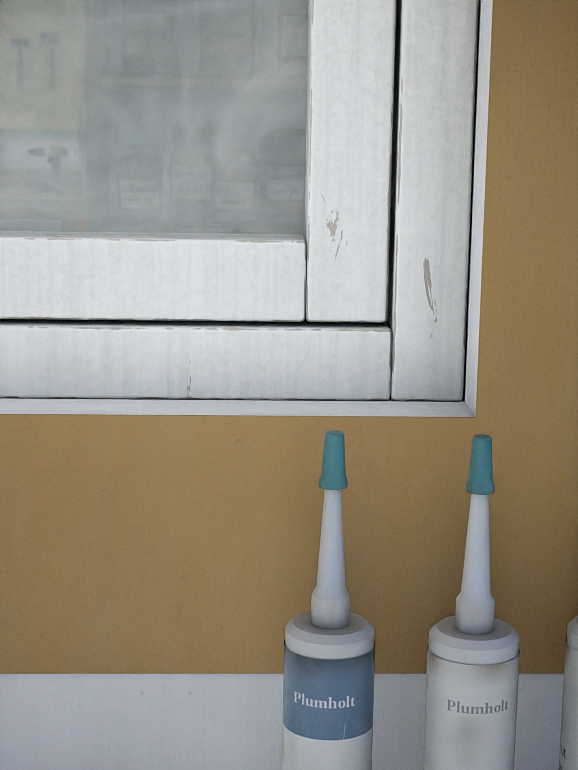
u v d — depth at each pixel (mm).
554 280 949
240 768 1006
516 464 971
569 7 917
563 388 962
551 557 984
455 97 966
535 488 974
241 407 980
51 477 960
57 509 965
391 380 1002
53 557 971
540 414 965
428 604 987
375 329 995
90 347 988
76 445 957
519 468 971
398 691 1000
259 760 1005
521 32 919
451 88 965
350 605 985
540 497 976
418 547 979
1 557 969
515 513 977
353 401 1002
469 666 868
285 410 974
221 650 987
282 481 967
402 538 977
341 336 993
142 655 986
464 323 995
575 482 975
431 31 958
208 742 1001
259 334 991
